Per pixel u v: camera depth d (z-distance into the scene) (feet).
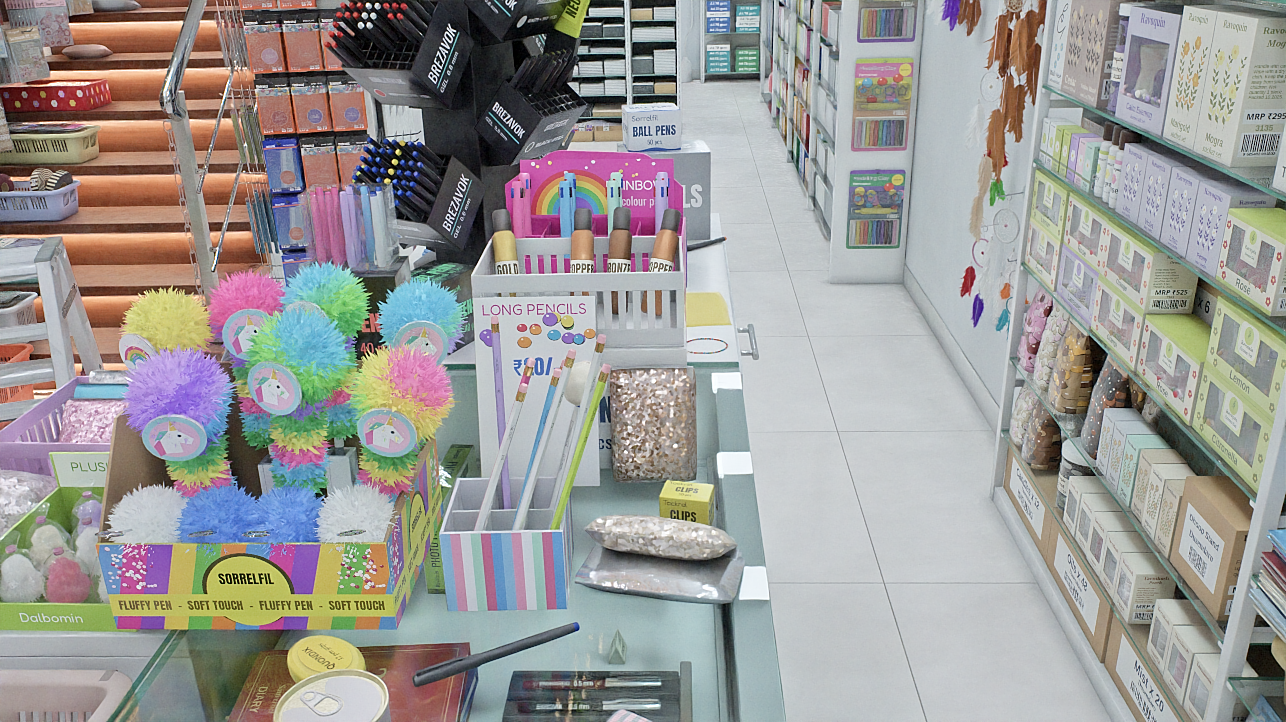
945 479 9.687
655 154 6.499
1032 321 8.421
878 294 14.425
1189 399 5.720
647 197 4.568
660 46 26.040
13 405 9.344
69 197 12.767
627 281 3.689
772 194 19.731
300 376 2.961
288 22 9.957
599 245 4.107
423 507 3.404
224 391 2.989
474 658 2.898
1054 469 8.362
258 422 3.375
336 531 2.984
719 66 32.836
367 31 4.930
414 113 12.806
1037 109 8.026
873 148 14.128
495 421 3.796
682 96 30.792
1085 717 6.798
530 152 5.454
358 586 3.029
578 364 3.195
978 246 11.072
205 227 11.389
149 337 3.170
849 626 7.722
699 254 6.443
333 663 2.847
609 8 24.402
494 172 5.642
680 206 4.575
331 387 3.046
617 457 3.773
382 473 3.076
